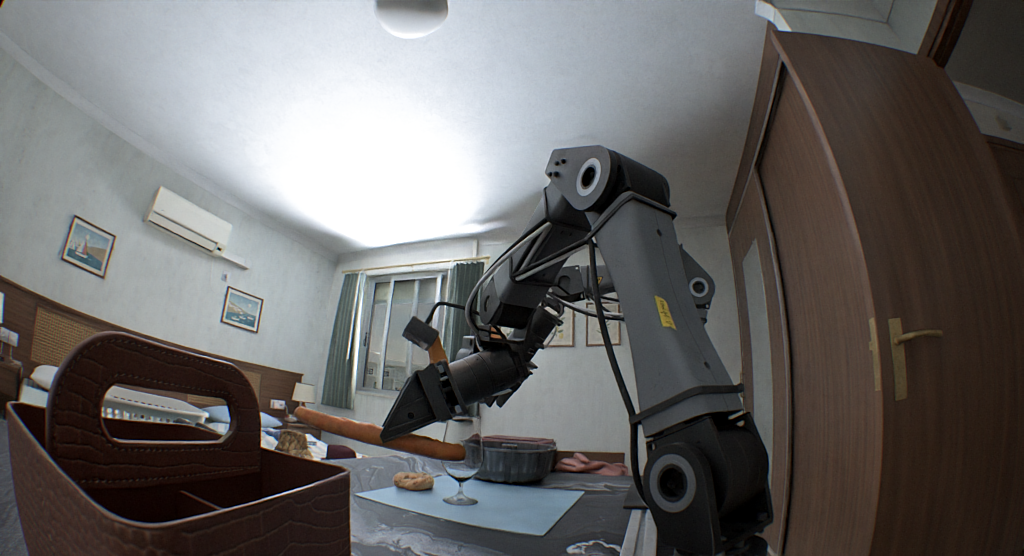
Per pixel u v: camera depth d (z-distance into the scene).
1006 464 0.294
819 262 1.278
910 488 0.441
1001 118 0.767
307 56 1.515
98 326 1.499
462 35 1.494
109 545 0.052
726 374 0.249
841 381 1.067
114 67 1.095
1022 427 0.292
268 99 1.762
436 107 1.966
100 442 0.103
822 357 1.255
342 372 3.529
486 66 1.682
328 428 0.432
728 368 2.599
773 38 0.889
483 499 0.723
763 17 1.182
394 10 1.038
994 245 0.474
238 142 2.099
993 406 0.379
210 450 0.206
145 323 1.936
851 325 1.011
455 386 0.453
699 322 0.280
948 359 0.486
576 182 0.364
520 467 0.890
